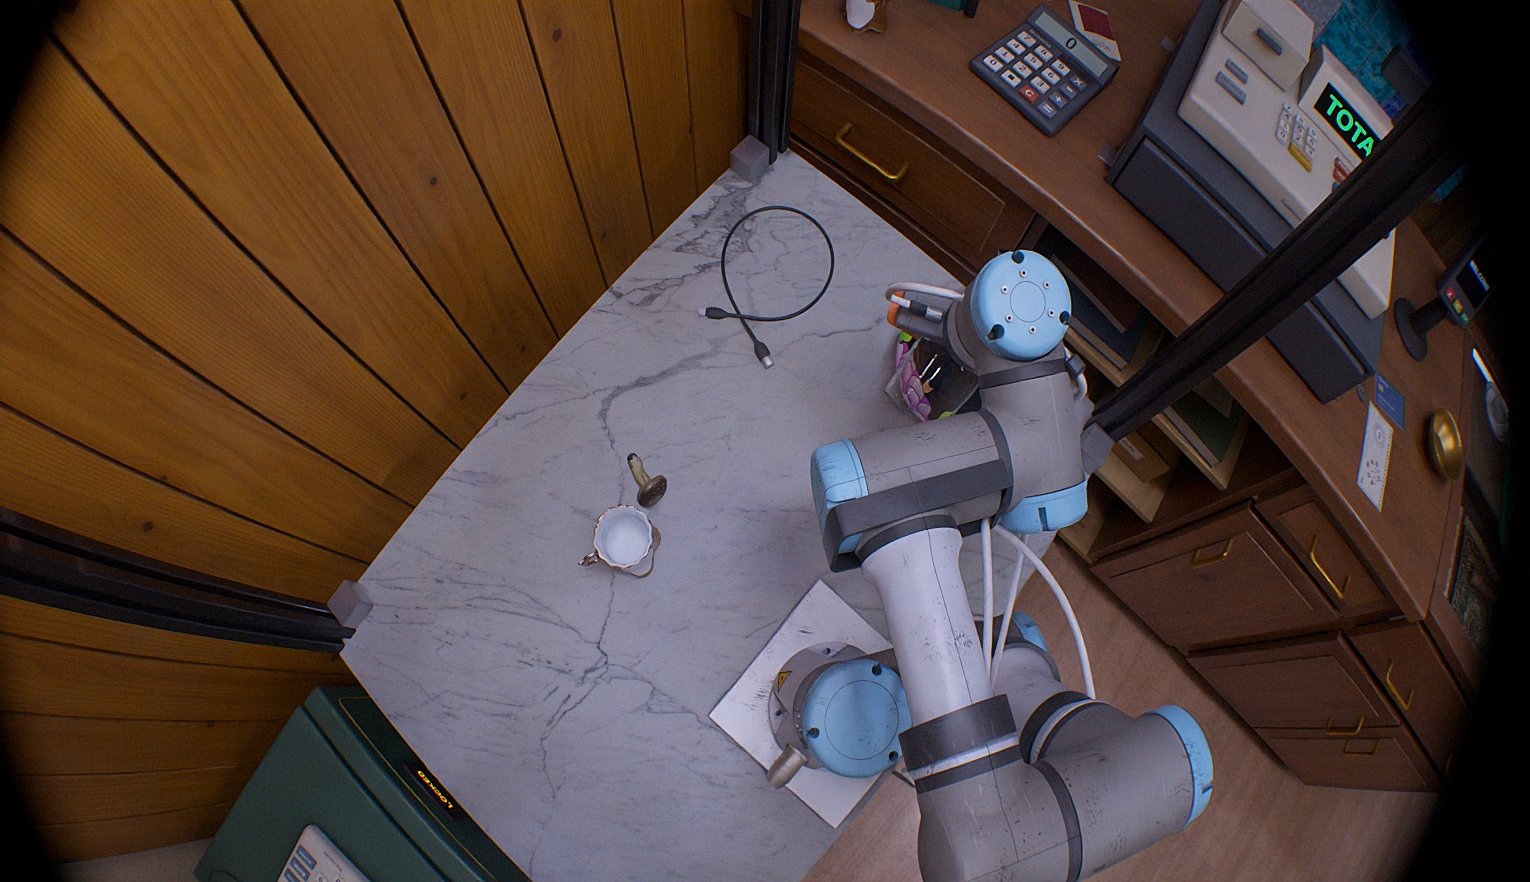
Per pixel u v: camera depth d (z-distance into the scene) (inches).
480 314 34.46
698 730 28.61
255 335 21.73
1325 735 40.04
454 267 30.31
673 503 31.19
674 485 31.40
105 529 18.44
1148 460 44.28
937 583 14.82
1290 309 17.10
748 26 37.23
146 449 19.05
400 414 33.37
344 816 32.21
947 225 37.61
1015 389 16.13
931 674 14.08
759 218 34.96
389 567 30.43
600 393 32.56
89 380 15.24
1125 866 51.96
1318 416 26.45
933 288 18.44
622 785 27.97
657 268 34.24
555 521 31.00
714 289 33.90
